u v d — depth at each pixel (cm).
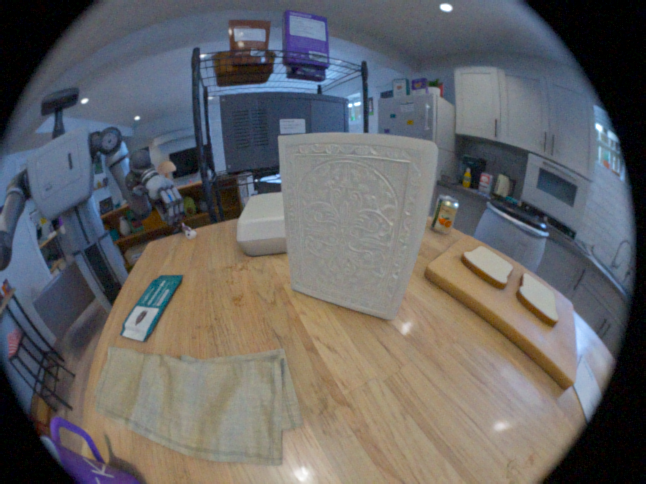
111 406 7.4
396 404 12.5
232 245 40.2
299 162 17.3
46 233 151.4
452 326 19.0
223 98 41.3
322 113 56.0
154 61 80.9
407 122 128.5
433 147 11.1
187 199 140.4
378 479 6.4
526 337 11.4
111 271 55.8
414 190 13.6
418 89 122.1
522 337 11.9
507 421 5.7
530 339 10.8
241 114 46.4
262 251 35.0
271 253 35.8
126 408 8.4
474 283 22.3
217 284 28.7
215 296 26.3
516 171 89.9
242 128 48.9
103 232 50.7
